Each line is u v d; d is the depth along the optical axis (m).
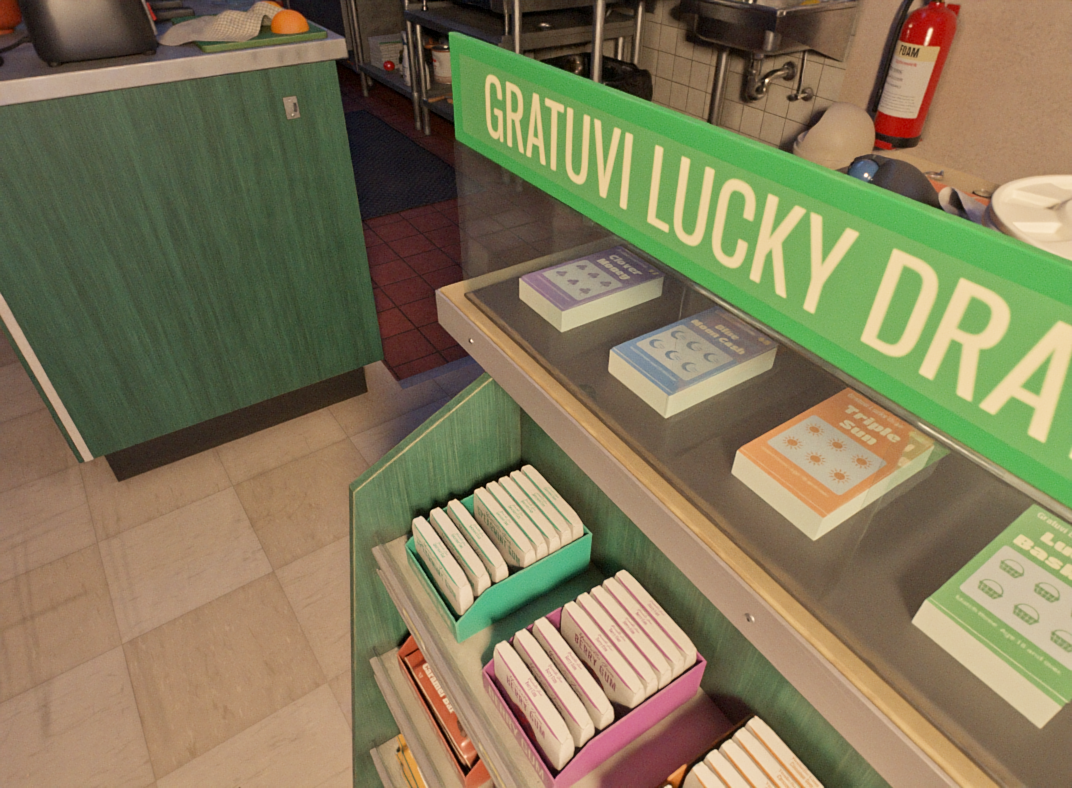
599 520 0.574
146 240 1.378
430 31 4.397
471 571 0.573
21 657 1.276
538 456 0.638
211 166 1.372
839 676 0.301
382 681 0.696
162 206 1.361
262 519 1.551
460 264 2.525
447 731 0.623
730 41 2.219
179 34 1.373
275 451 1.729
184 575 1.427
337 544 1.495
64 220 1.279
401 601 0.578
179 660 1.274
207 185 1.387
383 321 2.215
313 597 1.387
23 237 1.256
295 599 1.383
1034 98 1.856
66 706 1.202
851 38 2.236
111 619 1.343
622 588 0.518
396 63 4.077
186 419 1.641
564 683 0.458
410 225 2.793
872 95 2.242
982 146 2.010
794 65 2.438
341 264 1.652
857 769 0.393
